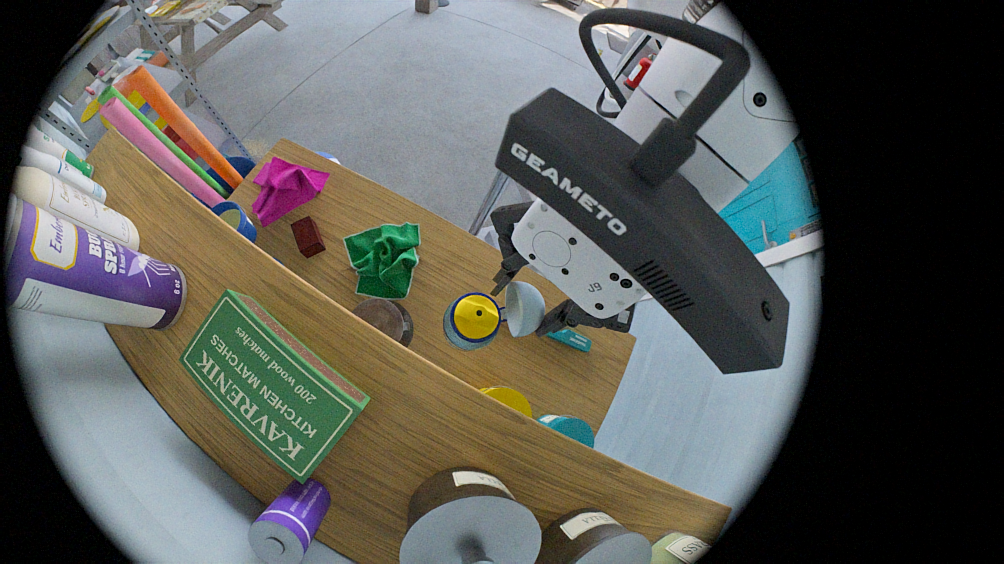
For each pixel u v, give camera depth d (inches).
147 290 5.82
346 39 85.84
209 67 84.77
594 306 6.80
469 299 11.63
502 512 4.37
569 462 6.25
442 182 66.91
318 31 88.50
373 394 6.85
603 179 2.53
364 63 80.75
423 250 24.58
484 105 75.05
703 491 17.28
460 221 64.04
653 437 29.93
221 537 3.93
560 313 8.61
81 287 3.77
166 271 6.80
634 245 2.73
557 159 2.82
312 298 7.53
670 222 2.28
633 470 6.03
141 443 4.67
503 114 74.18
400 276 23.62
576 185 2.87
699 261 2.12
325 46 84.66
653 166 2.28
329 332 7.28
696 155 2.91
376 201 25.88
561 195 3.16
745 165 2.46
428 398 6.84
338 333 7.28
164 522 3.26
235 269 7.74
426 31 87.42
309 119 73.11
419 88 76.75
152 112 28.36
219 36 68.85
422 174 67.50
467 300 11.59
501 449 6.43
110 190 8.74
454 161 68.76
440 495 5.04
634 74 76.30
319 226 25.15
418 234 24.91
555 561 4.40
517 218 7.86
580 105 2.95
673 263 2.40
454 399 6.83
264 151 69.99
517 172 3.47
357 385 6.91
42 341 3.99
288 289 7.59
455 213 64.59
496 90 77.32
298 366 5.76
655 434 29.93
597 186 2.65
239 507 5.18
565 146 2.66
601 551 3.89
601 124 2.82
